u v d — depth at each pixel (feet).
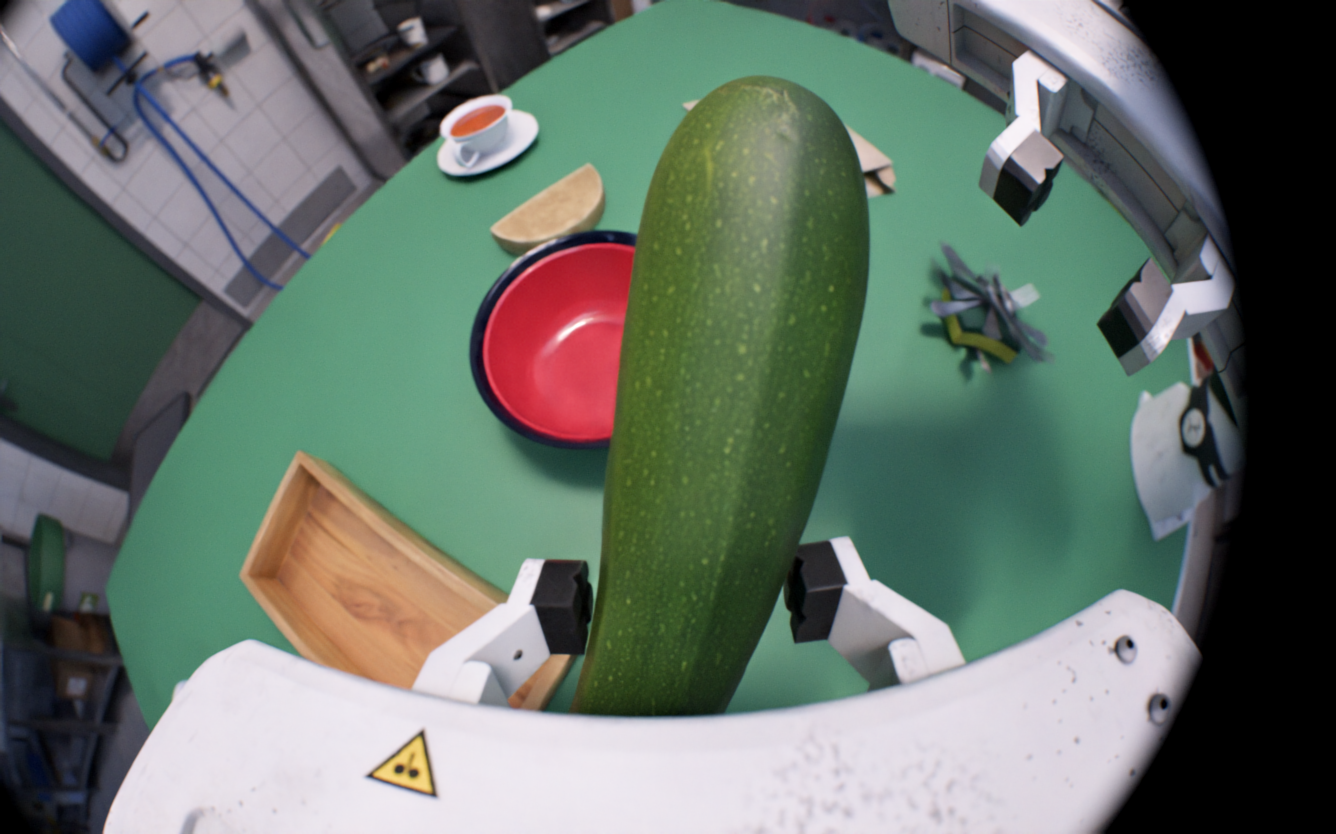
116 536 4.810
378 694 0.191
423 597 1.092
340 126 4.622
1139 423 0.605
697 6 2.185
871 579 0.875
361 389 1.455
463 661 0.238
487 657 0.255
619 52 2.015
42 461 3.163
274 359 1.655
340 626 1.107
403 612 1.086
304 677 0.199
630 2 5.320
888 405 1.022
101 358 3.901
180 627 1.273
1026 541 0.743
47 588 2.422
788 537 0.237
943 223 1.173
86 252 3.062
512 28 4.338
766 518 0.227
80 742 2.791
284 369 1.611
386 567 1.148
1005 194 0.183
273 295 5.718
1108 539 0.591
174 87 2.778
